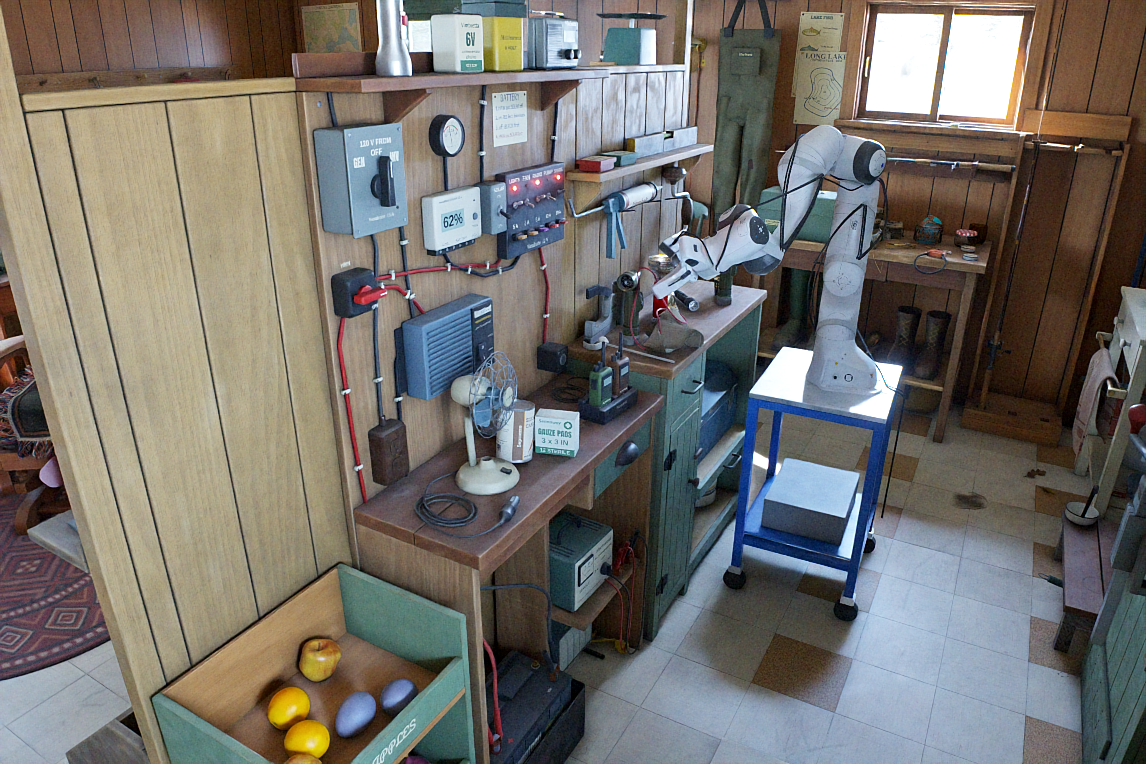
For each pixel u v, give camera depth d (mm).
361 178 1202
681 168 2370
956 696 2072
